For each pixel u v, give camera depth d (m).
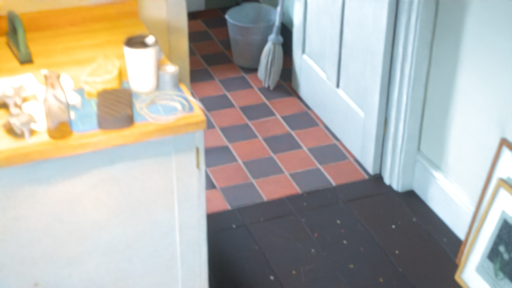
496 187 2.698
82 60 2.261
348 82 3.470
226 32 4.646
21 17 2.390
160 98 2.071
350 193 3.300
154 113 2.006
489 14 2.679
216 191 3.309
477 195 2.935
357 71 3.370
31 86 2.118
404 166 3.248
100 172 2.006
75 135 1.923
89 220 2.063
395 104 3.165
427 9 2.913
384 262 2.938
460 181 3.022
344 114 3.545
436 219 3.156
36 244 2.041
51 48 2.325
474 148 2.897
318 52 3.708
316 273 2.884
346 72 3.470
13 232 2.001
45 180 1.962
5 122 1.898
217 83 4.115
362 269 2.905
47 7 2.432
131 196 2.074
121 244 2.136
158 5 2.554
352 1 3.300
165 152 2.036
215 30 4.669
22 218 1.990
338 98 3.573
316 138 3.663
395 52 3.116
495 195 2.706
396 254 2.976
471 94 2.854
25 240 2.024
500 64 2.671
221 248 3.001
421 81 3.065
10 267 2.047
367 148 3.393
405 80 3.083
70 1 2.448
